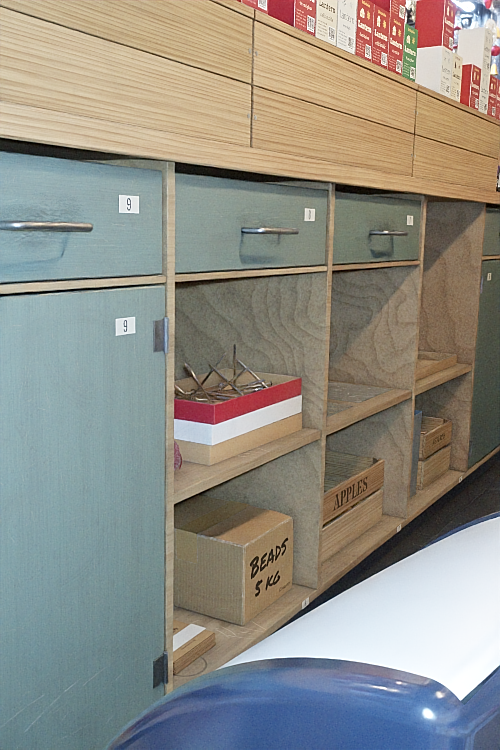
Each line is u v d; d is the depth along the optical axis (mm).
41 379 966
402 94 1758
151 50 1046
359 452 2171
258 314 1678
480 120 2239
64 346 992
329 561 1845
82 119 946
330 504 1827
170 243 1147
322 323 1604
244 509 1704
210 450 1370
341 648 379
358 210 1681
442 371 2365
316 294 1602
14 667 981
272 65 1298
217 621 1553
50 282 964
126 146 1015
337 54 1478
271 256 1400
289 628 460
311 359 1628
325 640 397
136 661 1189
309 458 1662
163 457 1190
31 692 1011
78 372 1018
